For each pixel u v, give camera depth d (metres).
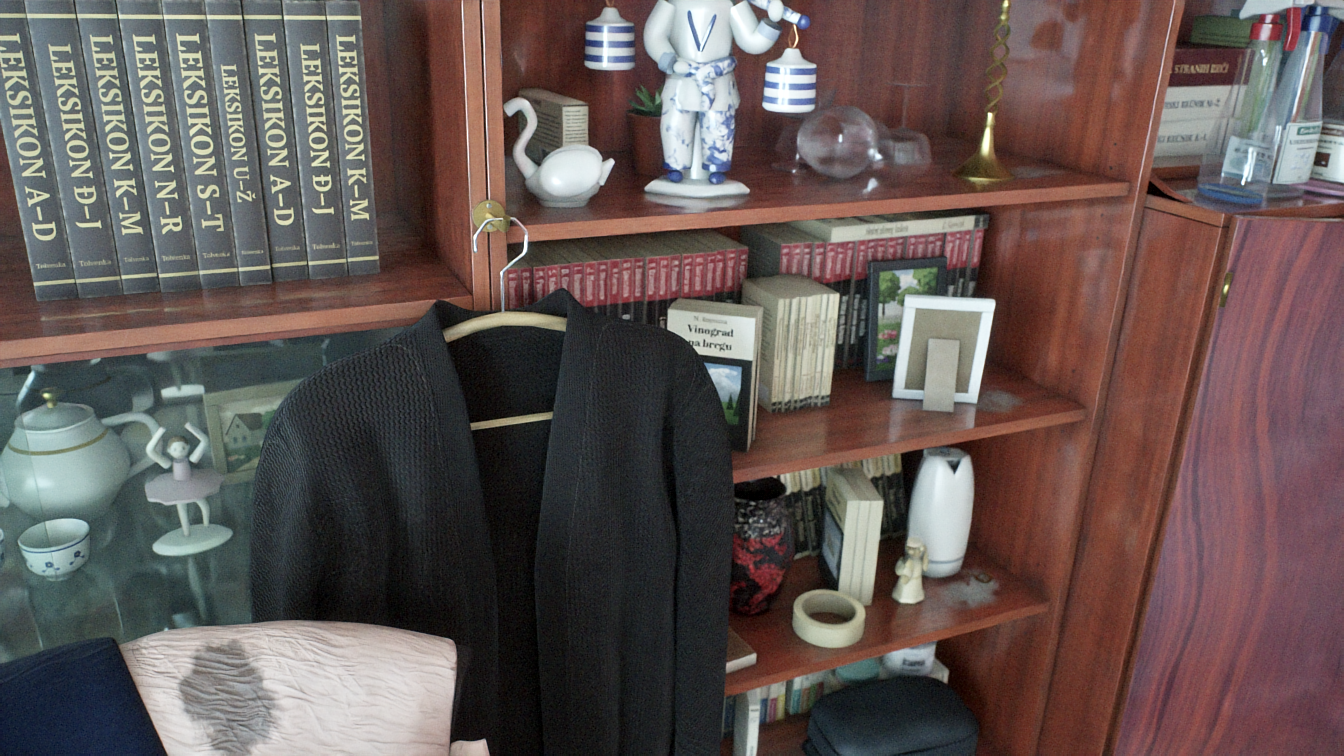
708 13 1.172
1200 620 1.509
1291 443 1.403
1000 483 1.727
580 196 1.166
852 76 1.630
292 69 1.038
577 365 1.073
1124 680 1.578
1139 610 1.531
